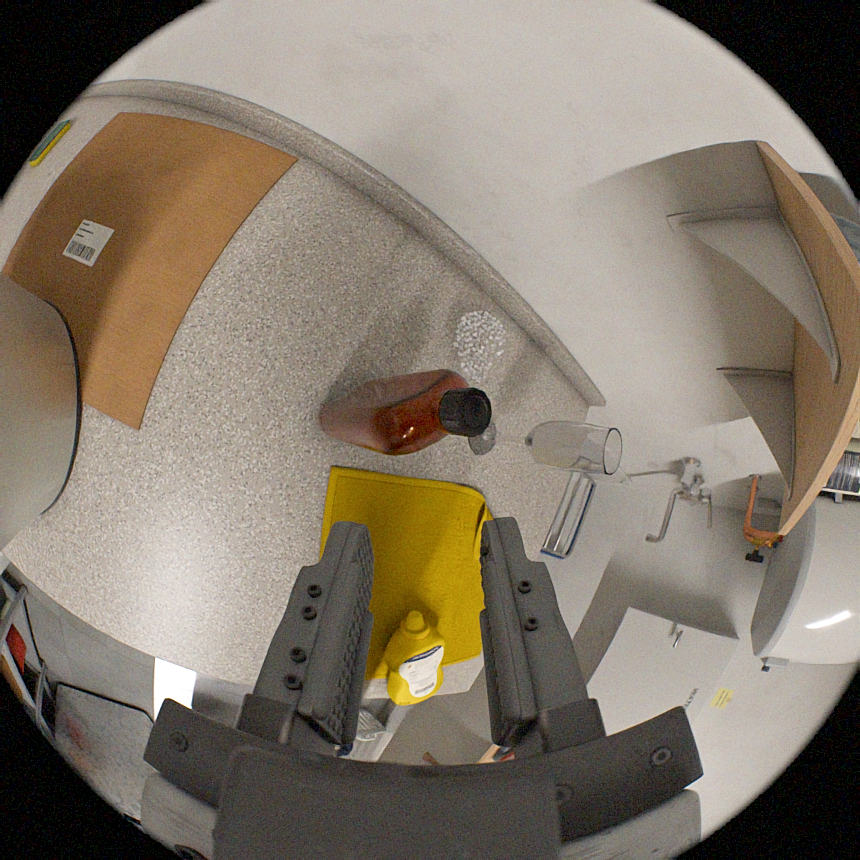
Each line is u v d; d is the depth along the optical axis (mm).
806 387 163
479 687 1228
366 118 242
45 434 124
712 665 502
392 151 291
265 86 179
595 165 213
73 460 191
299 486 359
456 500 487
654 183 192
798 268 94
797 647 188
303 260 333
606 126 161
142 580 246
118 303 211
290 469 352
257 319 314
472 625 538
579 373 586
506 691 50
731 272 218
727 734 309
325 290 354
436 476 465
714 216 172
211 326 286
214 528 304
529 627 62
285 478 349
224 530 310
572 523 1222
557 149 216
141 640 232
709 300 278
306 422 359
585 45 75
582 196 261
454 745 1098
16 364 68
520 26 78
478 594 536
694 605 762
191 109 173
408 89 191
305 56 137
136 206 189
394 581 439
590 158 208
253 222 290
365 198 363
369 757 1347
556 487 633
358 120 247
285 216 310
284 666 54
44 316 112
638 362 484
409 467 439
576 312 457
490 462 521
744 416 410
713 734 364
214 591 301
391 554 433
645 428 679
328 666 57
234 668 307
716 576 745
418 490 448
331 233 347
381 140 275
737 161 94
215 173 240
